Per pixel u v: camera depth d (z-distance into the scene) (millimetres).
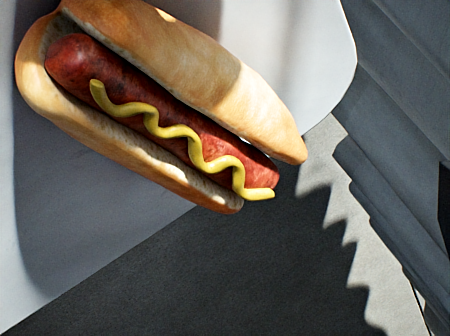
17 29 410
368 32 1328
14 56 419
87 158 483
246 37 478
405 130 1579
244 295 2158
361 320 2509
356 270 2319
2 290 519
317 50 509
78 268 537
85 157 481
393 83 1325
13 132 448
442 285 1638
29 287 528
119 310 1975
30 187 477
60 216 502
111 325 1998
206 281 2051
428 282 1767
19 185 473
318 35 501
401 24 1105
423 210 1549
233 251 2023
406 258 1812
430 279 1765
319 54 512
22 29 411
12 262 508
